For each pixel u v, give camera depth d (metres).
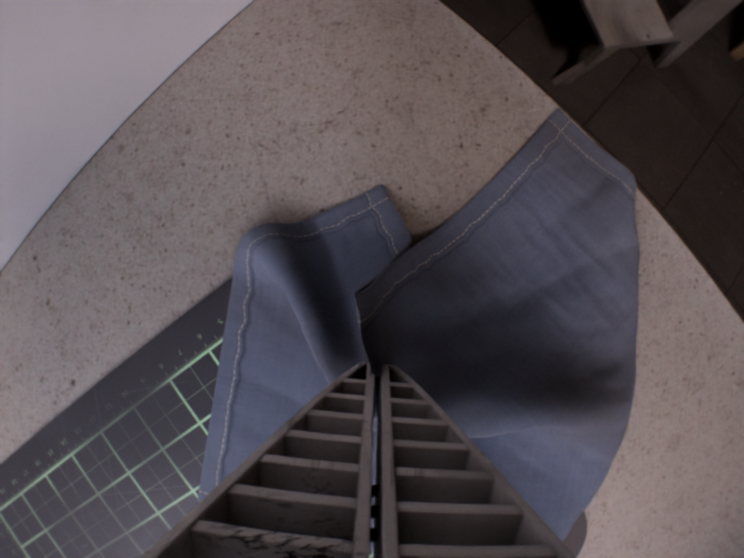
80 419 0.218
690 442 0.209
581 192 0.213
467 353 0.186
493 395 0.172
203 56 0.228
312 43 0.227
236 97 0.226
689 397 0.211
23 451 0.218
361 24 0.227
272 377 0.215
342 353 0.180
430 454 0.105
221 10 0.216
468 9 1.120
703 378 0.211
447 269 0.210
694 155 1.081
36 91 0.162
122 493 0.215
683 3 0.873
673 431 0.210
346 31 0.227
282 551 0.069
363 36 0.226
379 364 0.152
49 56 0.155
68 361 0.222
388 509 0.080
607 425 0.185
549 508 0.200
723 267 1.062
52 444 0.217
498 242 0.217
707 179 1.076
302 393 0.214
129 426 0.217
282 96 0.226
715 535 0.205
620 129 1.091
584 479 0.198
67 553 0.214
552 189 0.217
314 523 0.082
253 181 0.224
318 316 0.186
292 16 0.228
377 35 0.226
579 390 0.181
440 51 0.225
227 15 0.223
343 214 0.217
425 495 0.093
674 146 1.084
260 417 0.214
